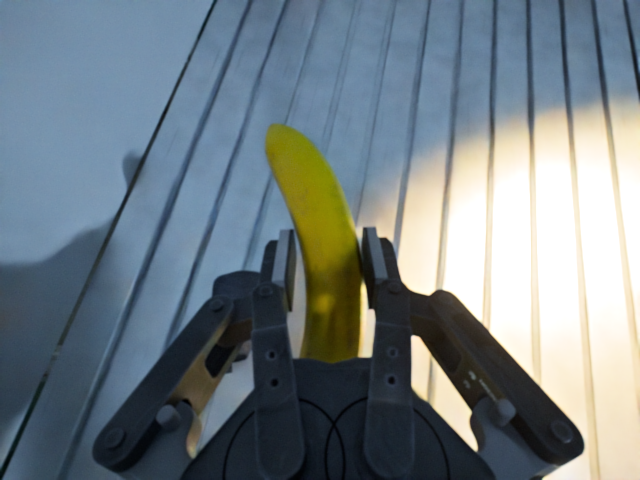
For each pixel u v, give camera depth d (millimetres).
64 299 315
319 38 467
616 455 307
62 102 269
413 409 90
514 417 89
